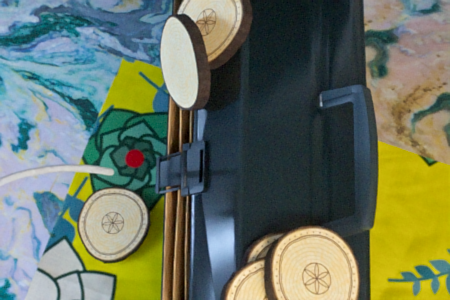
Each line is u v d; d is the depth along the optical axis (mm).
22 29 1029
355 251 705
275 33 729
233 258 676
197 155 720
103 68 1014
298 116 716
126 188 965
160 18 1031
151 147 988
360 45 756
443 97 1003
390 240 958
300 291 642
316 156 713
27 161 986
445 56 1016
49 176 981
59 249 958
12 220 968
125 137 991
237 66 717
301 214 696
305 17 742
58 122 998
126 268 952
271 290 634
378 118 996
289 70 724
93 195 963
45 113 1001
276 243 648
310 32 740
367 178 664
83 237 950
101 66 1015
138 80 1009
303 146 711
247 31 715
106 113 999
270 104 711
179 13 765
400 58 1016
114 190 964
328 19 749
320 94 723
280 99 715
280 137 707
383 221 964
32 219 968
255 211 685
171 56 738
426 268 949
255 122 704
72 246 958
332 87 734
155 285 947
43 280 949
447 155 984
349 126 731
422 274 948
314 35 740
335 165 717
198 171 715
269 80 717
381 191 973
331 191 710
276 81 718
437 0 1035
